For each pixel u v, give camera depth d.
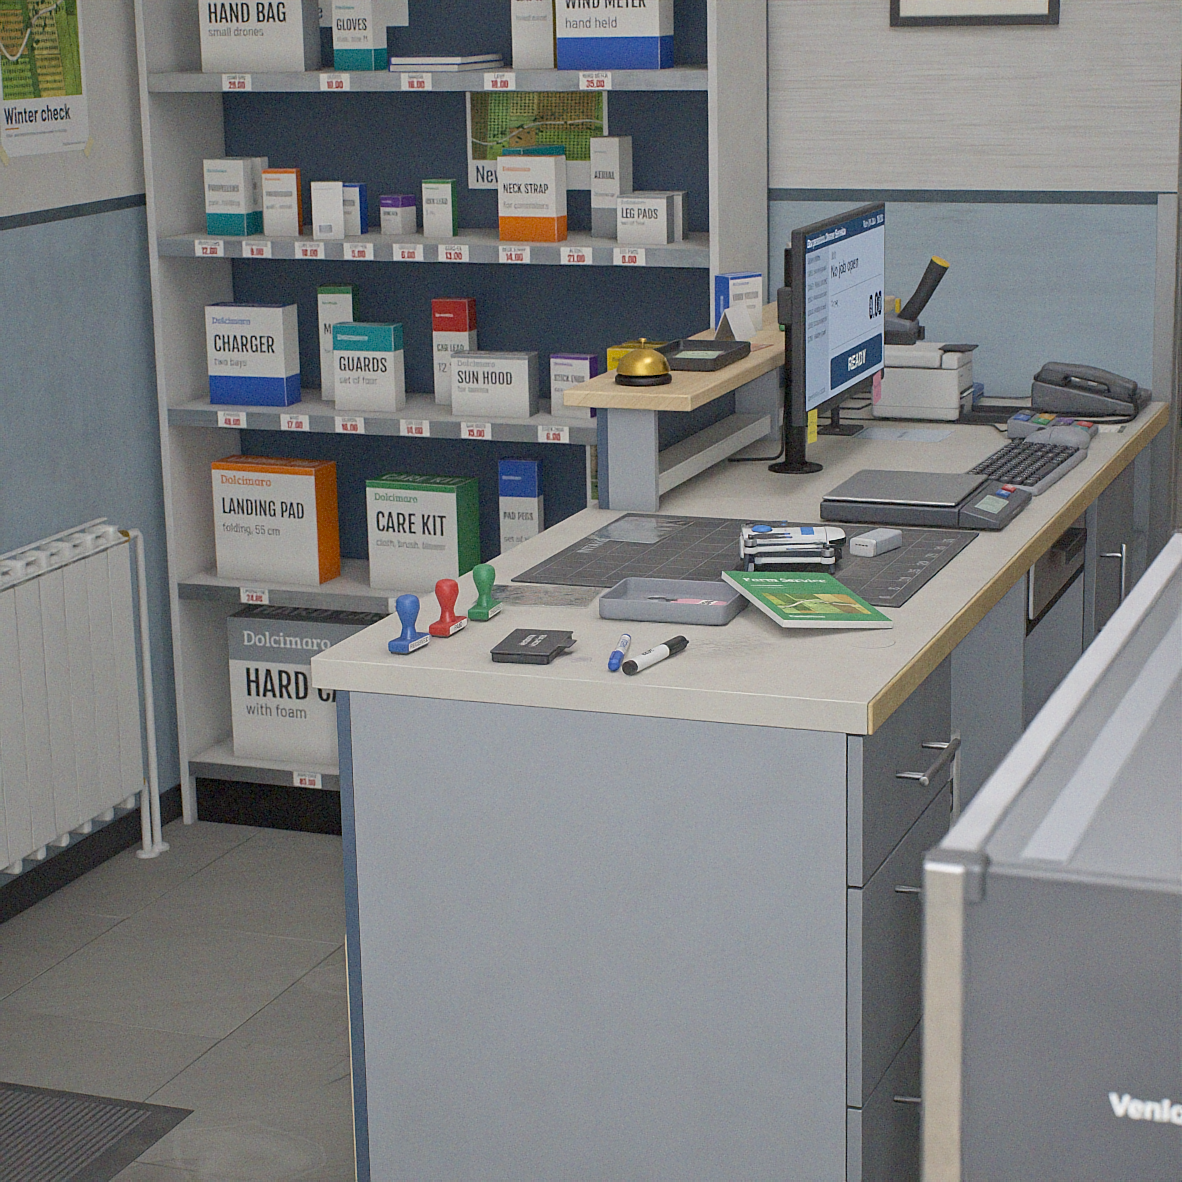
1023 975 1.145
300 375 5.497
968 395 4.762
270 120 5.390
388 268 5.370
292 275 5.451
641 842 3.074
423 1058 3.247
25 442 4.908
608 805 3.078
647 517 3.925
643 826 3.068
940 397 4.688
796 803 2.992
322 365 5.332
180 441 5.342
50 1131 4.028
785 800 2.996
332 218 5.120
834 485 4.156
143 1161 3.932
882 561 3.604
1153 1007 1.127
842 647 3.172
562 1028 3.167
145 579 5.212
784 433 4.314
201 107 5.338
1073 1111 1.151
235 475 5.337
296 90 5.024
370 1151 3.306
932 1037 1.157
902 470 4.267
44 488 4.978
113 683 5.069
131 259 5.221
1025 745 1.310
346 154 5.346
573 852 3.109
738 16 4.815
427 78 4.923
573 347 5.263
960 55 4.880
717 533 3.804
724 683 3.024
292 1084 4.192
